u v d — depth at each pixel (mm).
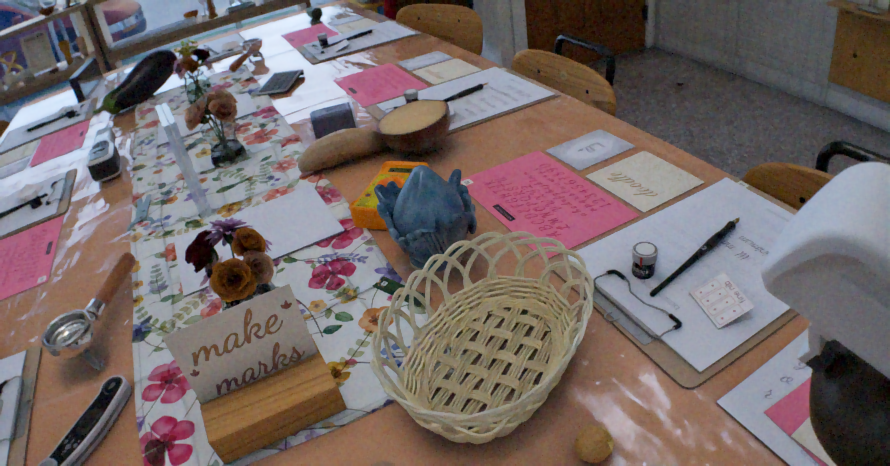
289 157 1049
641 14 3332
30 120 1665
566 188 823
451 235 656
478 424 445
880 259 174
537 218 771
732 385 494
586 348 567
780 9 2543
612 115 1104
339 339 629
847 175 207
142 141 1263
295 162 1027
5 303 779
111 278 719
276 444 516
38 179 1196
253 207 901
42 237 943
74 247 895
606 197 789
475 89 1168
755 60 2805
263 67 1609
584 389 524
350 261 749
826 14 2312
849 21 2167
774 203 713
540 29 3059
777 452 422
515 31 2978
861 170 202
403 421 525
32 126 1576
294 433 525
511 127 1022
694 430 463
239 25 4240
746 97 2694
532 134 987
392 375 573
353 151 971
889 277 174
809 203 229
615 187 805
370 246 771
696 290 596
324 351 616
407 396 504
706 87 2852
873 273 192
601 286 633
